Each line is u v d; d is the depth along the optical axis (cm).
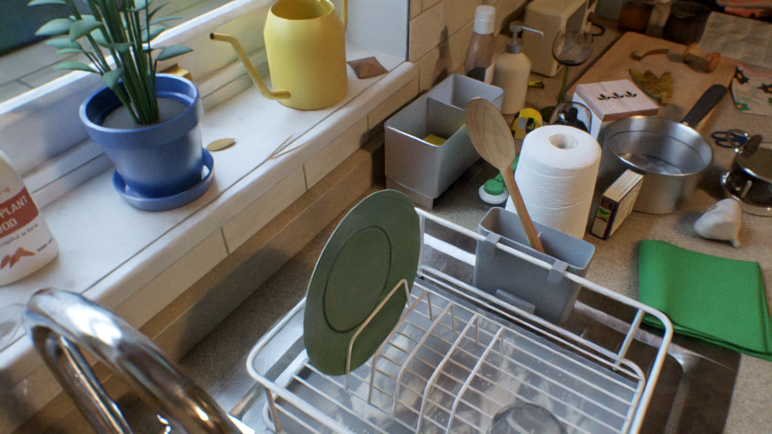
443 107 90.2
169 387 27.5
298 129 76.5
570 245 65.4
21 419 53.8
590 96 95.5
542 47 115.3
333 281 54.3
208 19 77.4
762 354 68.0
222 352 67.8
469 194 90.2
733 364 66.9
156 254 59.1
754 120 107.3
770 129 105.0
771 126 105.8
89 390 42.1
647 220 86.0
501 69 102.0
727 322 70.4
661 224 85.4
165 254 60.0
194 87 61.9
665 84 110.6
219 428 28.0
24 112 60.6
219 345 68.5
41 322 31.0
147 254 58.9
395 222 60.6
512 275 67.0
